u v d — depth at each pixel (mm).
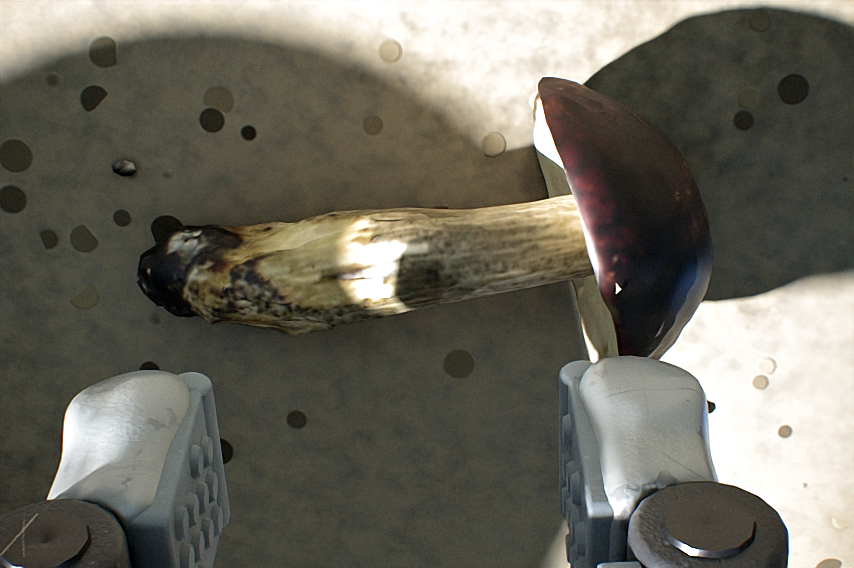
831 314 196
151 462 139
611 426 140
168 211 195
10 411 205
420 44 187
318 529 209
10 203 196
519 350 200
